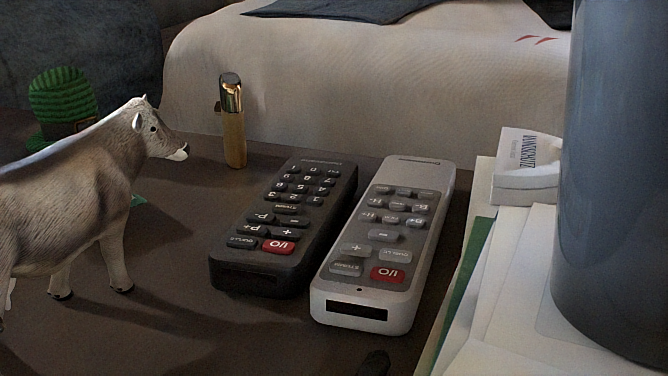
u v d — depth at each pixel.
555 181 0.339
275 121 0.676
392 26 0.640
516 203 0.341
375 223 0.317
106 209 0.270
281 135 0.678
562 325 0.234
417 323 0.277
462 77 0.596
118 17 0.871
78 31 0.806
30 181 0.242
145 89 0.923
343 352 0.260
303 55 0.647
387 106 0.632
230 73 0.430
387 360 0.244
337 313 0.268
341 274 0.275
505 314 0.240
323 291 0.266
